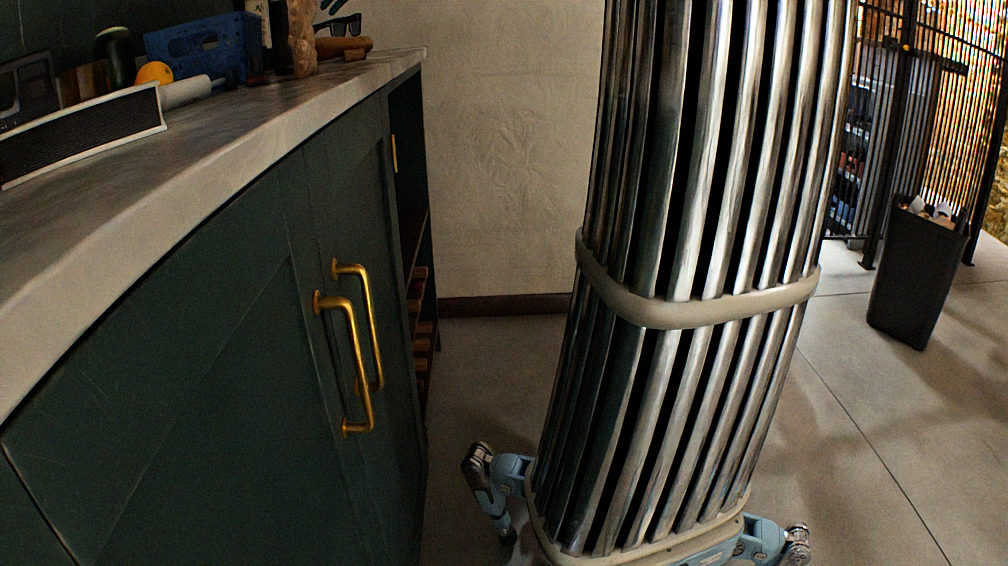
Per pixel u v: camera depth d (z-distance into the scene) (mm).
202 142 278
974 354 1427
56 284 124
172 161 238
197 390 236
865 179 2149
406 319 906
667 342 525
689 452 612
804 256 521
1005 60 1605
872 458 1113
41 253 132
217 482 246
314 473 410
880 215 1998
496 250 1767
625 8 473
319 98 424
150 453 179
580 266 635
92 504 135
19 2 421
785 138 454
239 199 282
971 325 1605
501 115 1563
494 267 1796
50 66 367
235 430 276
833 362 1509
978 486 917
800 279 541
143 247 179
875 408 1281
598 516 674
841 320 1735
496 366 1604
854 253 2286
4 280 113
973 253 2116
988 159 1894
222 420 261
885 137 2046
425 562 994
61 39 532
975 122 1786
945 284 1346
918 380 1359
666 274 519
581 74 1513
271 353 340
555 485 728
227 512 252
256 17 802
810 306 1842
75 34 562
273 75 799
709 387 566
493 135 1591
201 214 230
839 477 1083
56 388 124
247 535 273
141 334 181
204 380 244
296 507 360
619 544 708
